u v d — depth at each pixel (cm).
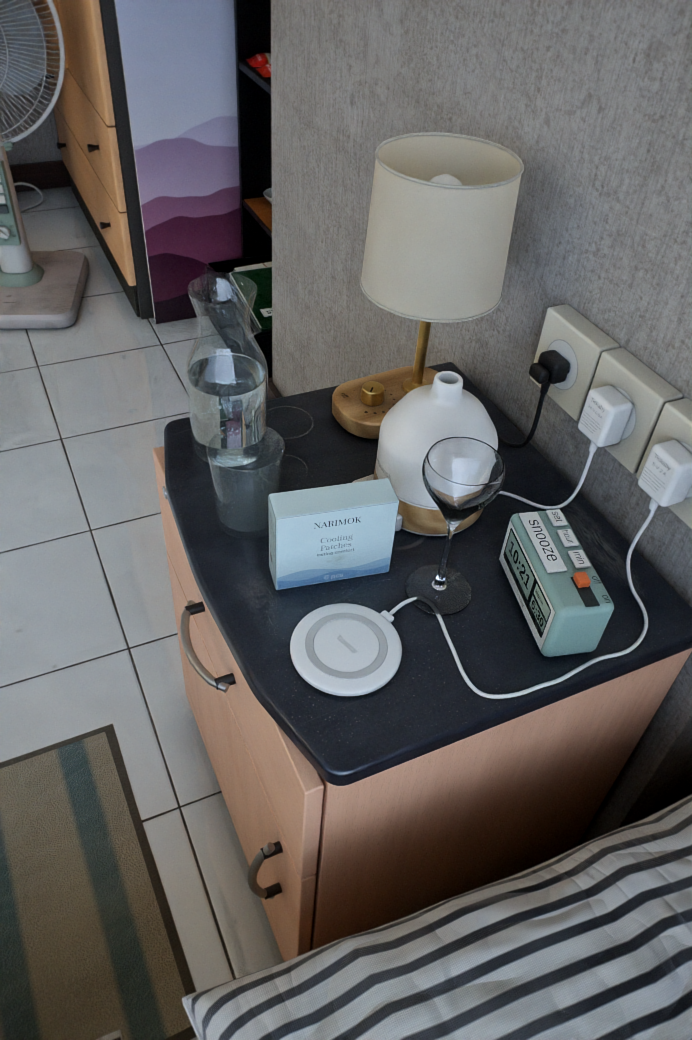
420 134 77.0
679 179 63.5
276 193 145.1
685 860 58.2
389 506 66.3
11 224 197.8
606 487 81.1
